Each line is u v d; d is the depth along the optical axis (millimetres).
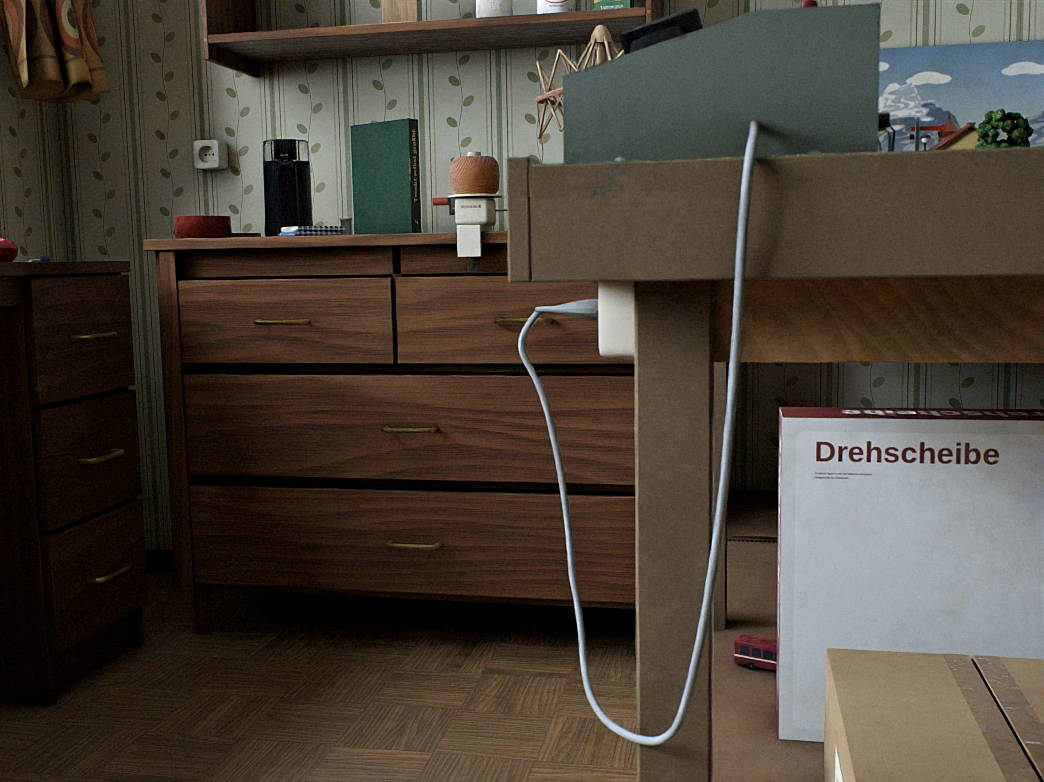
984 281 592
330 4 2393
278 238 2006
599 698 1834
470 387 1972
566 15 2059
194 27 2462
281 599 2403
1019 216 503
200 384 2079
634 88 572
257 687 1908
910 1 2157
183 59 2477
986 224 506
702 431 622
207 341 2065
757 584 1642
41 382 1784
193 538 2122
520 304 1935
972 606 1064
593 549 1963
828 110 554
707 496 625
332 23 2397
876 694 913
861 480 1070
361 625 2222
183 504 2117
